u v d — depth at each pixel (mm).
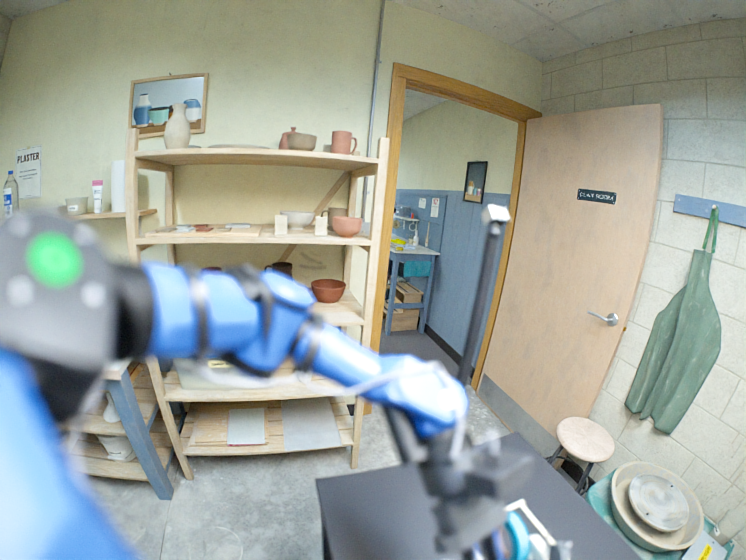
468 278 2516
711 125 641
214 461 1359
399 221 3901
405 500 606
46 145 872
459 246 2636
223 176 1248
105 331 136
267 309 335
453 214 2710
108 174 1055
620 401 1161
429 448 359
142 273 203
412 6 1179
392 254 2956
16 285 90
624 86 1004
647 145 893
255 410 1474
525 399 1685
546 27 1089
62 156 930
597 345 1224
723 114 573
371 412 1947
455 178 2644
